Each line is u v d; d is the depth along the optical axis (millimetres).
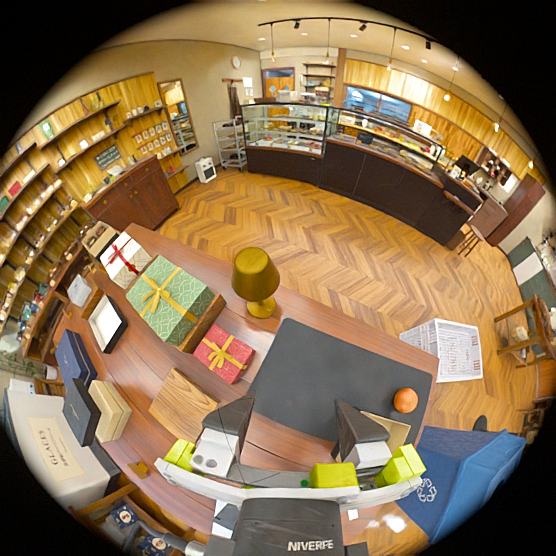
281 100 1174
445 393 787
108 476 367
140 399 311
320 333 390
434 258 1444
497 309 1039
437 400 779
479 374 508
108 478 355
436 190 1112
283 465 248
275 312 424
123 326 394
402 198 1479
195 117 1538
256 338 395
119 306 444
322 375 343
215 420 85
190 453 67
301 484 50
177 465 55
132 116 782
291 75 3027
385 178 1415
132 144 1087
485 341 900
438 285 1272
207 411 296
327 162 1635
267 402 320
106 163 953
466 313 1092
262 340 392
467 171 758
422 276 1329
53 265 838
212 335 350
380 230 1628
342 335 389
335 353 365
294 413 306
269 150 1811
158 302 319
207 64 893
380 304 1215
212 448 68
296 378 344
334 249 1488
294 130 1552
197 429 274
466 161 688
